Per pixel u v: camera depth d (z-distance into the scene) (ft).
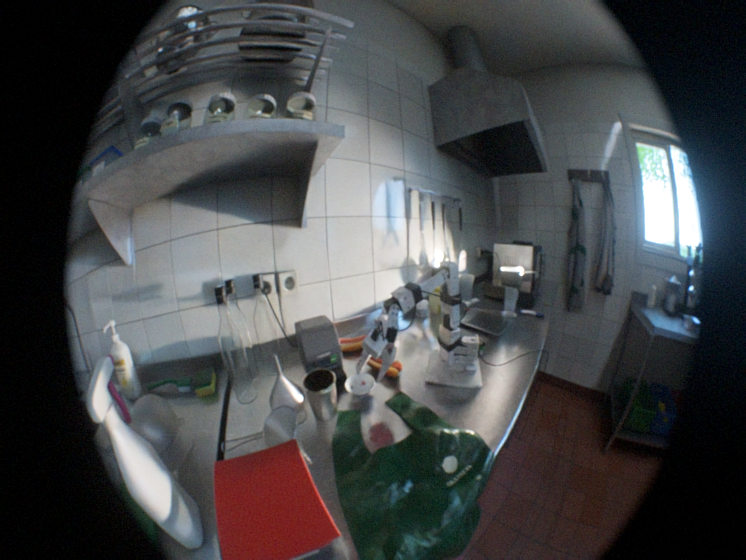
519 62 2.753
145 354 0.759
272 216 1.741
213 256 1.381
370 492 0.635
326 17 0.762
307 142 1.171
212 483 0.419
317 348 1.518
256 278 1.428
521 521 1.209
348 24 0.890
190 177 0.908
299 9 0.594
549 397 3.649
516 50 2.368
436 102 2.788
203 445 0.611
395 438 1.006
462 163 3.690
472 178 3.996
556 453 2.050
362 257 2.475
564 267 3.698
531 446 2.598
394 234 2.744
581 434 1.980
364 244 2.470
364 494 0.626
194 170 0.856
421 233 2.805
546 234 4.090
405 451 0.882
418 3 1.883
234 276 1.553
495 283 3.475
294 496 0.419
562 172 3.227
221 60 0.829
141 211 0.663
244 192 1.505
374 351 1.023
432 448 0.837
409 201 2.849
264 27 0.638
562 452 1.966
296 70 1.500
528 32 1.536
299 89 1.603
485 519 1.593
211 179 1.152
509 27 1.728
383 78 2.253
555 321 4.040
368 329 2.568
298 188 1.865
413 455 0.856
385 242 2.665
